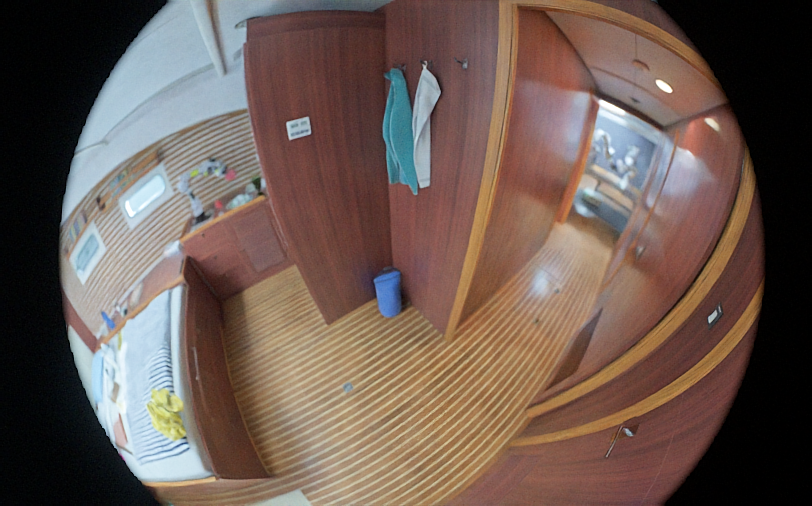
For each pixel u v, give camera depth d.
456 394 1.242
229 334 1.426
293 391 1.187
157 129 0.598
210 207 1.510
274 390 1.164
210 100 0.866
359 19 0.561
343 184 1.079
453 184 0.880
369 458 0.914
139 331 0.590
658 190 0.978
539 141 0.905
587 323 1.259
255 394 1.107
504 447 0.936
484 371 1.353
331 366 1.363
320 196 1.029
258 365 1.281
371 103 0.901
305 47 0.539
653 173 1.248
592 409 0.526
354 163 1.049
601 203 3.016
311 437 0.968
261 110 0.607
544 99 0.730
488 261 1.265
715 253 0.141
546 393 0.984
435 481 0.806
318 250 1.199
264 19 0.333
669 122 0.710
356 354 1.447
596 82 1.151
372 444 0.986
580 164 2.127
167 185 1.048
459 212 0.927
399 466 0.885
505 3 0.288
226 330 1.448
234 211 1.385
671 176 0.700
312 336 1.526
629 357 0.456
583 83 0.946
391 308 1.609
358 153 1.030
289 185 0.887
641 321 0.470
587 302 1.739
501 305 1.770
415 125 0.811
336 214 1.153
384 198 1.311
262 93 0.565
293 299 1.772
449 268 1.162
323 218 1.111
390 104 0.843
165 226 1.159
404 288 1.757
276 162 0.785
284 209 0.933
